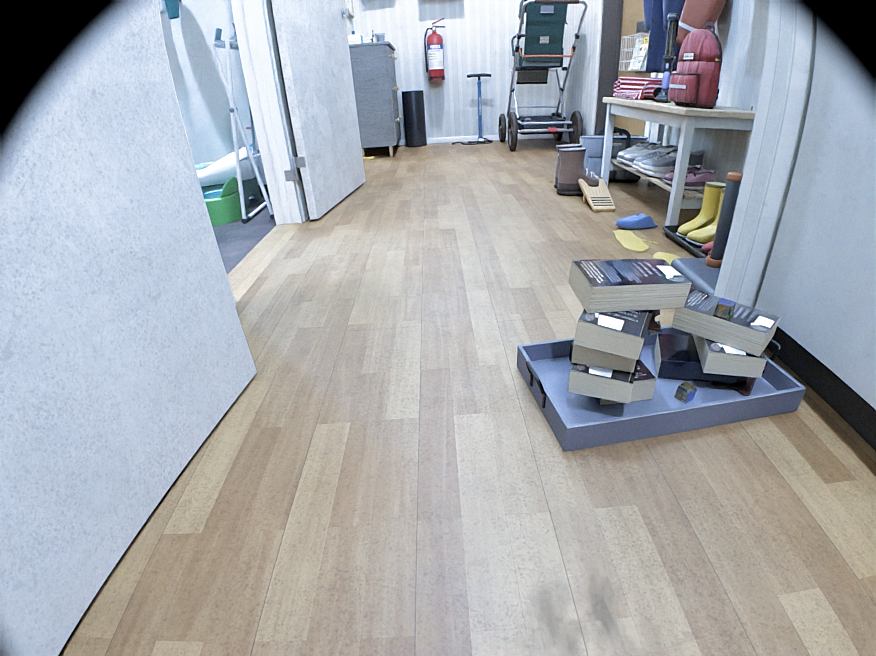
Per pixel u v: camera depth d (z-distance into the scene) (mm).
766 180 821
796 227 806
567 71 3518
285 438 838
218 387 871
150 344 683
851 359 707
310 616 556
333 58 2147
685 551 606
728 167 1828
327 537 654
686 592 557
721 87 1779
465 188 2524
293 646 525
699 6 1592
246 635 536
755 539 612
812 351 799
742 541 611
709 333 842
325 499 713
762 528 625
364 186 2721
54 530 508
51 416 508
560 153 2184
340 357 1068
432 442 811
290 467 775
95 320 573
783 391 798
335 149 2260
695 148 2060
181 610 562
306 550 637
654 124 2433
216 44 1750
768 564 578
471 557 618
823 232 739
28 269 464
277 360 1070
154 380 695
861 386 689
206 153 2510
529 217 1976
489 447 794
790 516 638
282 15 1595
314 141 1996
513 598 566
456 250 1654
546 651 510
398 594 578
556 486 714
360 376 997
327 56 2070
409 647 521
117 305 612
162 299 706
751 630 508
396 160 3529
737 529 628
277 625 547
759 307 945
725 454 752
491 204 2194
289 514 691
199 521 684
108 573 593
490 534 647
